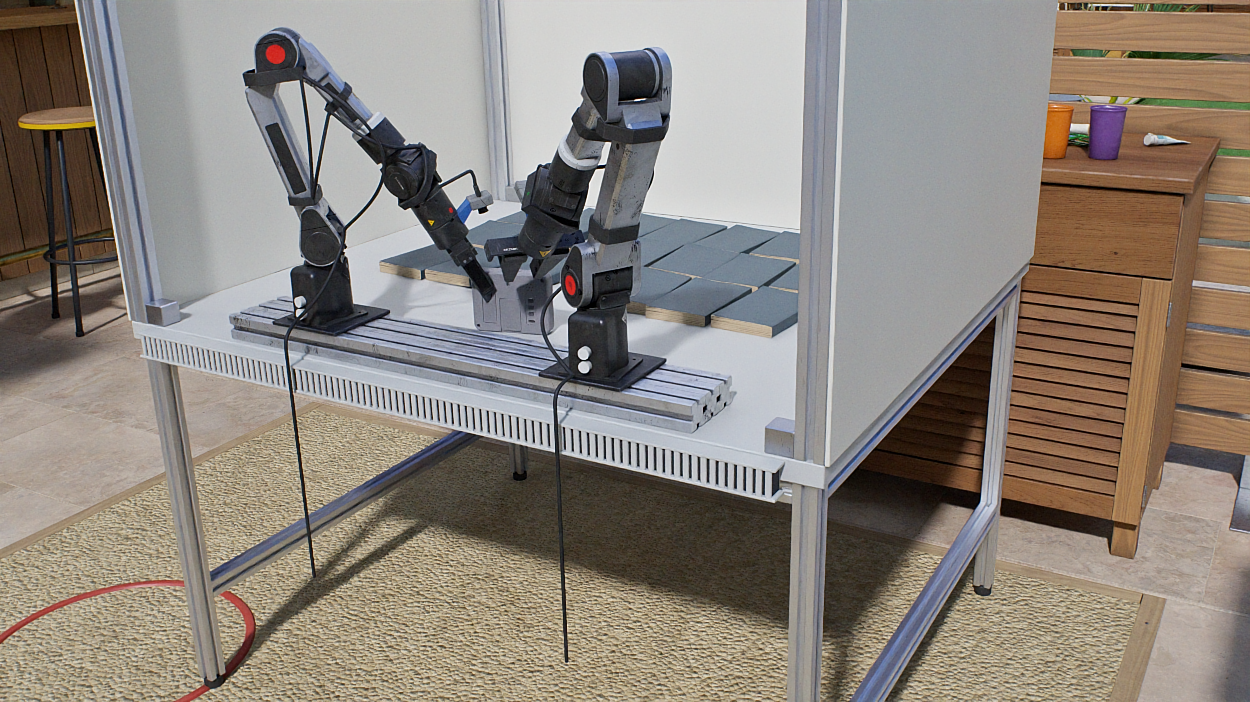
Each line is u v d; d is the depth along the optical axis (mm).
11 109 4621
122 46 1943
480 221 2666
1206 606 2472
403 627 2463
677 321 1962
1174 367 2763
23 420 3557
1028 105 2067
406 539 2816
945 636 2390
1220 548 2695
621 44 2614
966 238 1838
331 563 2717
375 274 2278
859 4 1289
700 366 1771
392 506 2978
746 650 2359
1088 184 2417
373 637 2431
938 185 1660
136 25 1960
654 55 1449
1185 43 2711
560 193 1620
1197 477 3034
